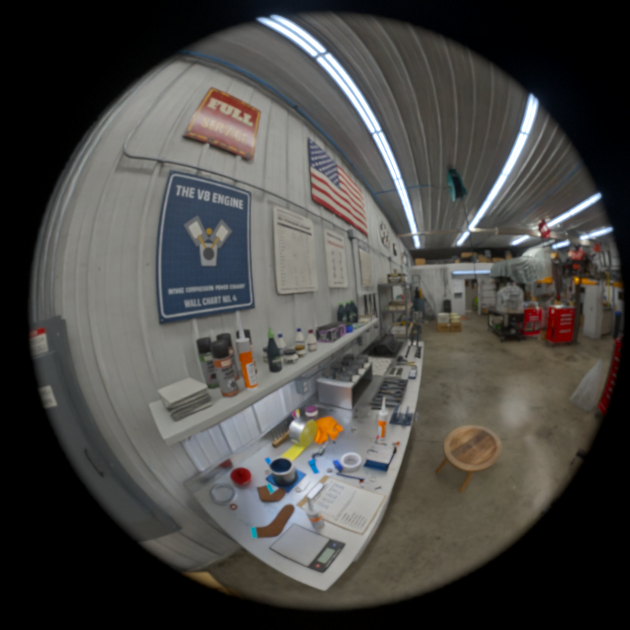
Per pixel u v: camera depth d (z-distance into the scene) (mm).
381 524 730
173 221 524
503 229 3435
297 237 1237
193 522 319
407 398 1268
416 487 1040
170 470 398
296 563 176
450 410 2048
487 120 644
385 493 514
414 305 8030
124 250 366
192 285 633
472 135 1024
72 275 159
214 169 655
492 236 5046
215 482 537
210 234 689
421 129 1267
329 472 685
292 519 407
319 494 550
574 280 1603
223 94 466
